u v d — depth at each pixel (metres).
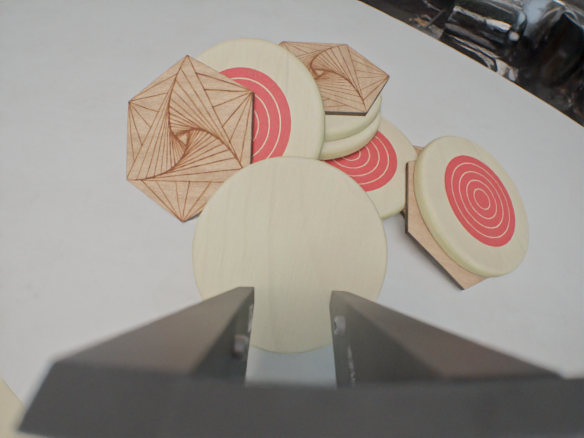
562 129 0.300
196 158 0.183
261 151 0.180
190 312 0.074
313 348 0.157
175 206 0.189
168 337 0.052
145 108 0.191
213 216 0.157
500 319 0.187
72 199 0.188
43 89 0.231
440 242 0.182
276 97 0.173
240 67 0.176
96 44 0.266
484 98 0.303
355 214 0.167
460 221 0.187
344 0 0.364
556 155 0.276
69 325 0.153
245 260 0.157
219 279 0.155
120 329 0.156
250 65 0.175
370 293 0.164
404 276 0.193
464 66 0.328
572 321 0.192
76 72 0.245
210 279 0.154
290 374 0.157
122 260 0.174
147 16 0.297
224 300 0.094
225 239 0.157
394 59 0.312
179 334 0.054
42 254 0.169
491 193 0.209
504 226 0.201
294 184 0.164
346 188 0.167
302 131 0.172
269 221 0.160
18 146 0.202
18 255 0.166
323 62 0.221
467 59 0.337
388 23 0.350
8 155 0.197
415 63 0.315
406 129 0.261
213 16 0.309
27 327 0.149
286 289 0.158
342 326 0.102
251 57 0.174
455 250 0.179
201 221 0.156
